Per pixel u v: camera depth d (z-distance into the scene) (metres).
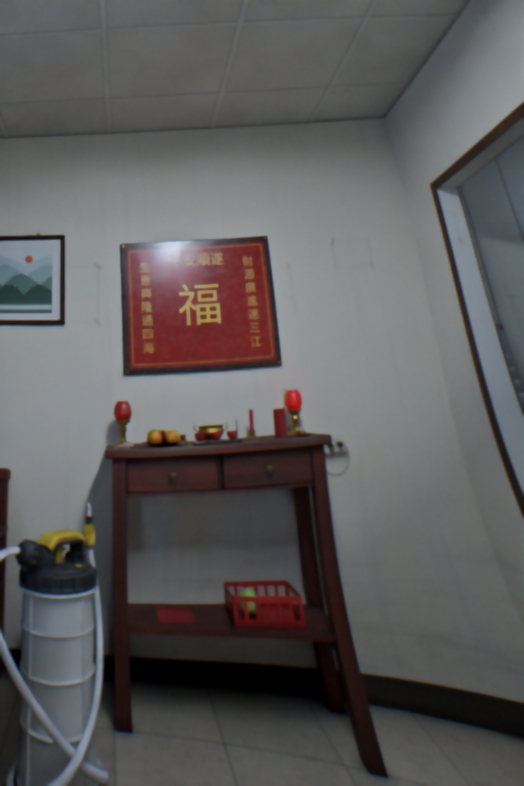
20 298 2.945
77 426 2.586
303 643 1.977
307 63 2.690
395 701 1.868
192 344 2.692
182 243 2.962
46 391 2.693
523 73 1.885
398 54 2.593
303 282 2.776
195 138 3.278
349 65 2.692
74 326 2.843
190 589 2.133
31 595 1.605
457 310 2.329
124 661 1.785
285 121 3.209
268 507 2.259
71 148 3.354
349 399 2.441
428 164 2.647
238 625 1.833
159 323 2.770
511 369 2.346
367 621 1.984
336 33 2.472
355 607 2.010
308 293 2.743
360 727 1.629
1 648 1.422
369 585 2.039
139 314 2.807
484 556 2.033
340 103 3.020
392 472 2.238
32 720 1.432
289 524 2.206
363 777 1.574
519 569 1.913
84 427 2.579
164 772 1.538
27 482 2.474
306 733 1.717
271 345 2.625
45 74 2.832
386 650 1.936
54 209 3.180
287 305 2.731
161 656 2.020
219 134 3.269
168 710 1.804
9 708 1.802
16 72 2.821
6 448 2.570
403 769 1.618
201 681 1.958
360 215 2.899
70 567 1.687
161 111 3.129
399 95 2.931
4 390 2.720
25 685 1.392
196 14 2.400
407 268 2.708
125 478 2.137
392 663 1.917
